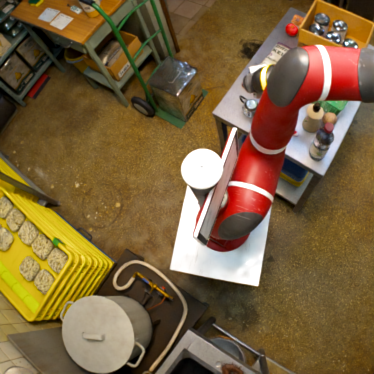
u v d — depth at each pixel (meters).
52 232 1.551
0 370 0.969
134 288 1.752
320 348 1.721
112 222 2.158
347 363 1.660
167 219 2.104
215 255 1.189
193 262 1.195
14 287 1.458
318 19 1.325
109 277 1.792
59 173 2.336
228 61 2.371
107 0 1.706
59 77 2.616
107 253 2.104
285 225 1.971
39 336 1.336
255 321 1.838
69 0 1.779
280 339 1.781
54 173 2.344
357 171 1.983
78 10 1.701
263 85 0.899
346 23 1.336
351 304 1.763
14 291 1.455
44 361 1.172
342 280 1.815
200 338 1.124
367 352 1.655
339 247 1.874
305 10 2.418
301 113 1.326
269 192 0.858
